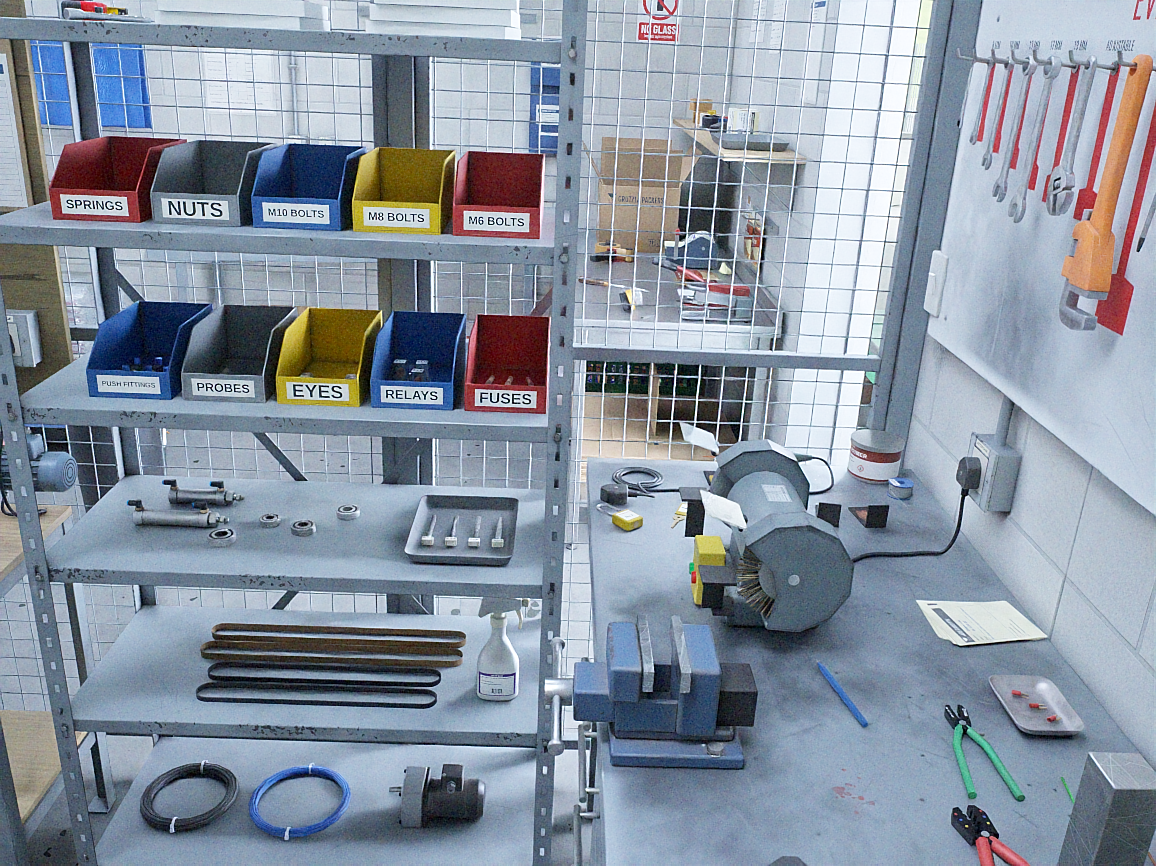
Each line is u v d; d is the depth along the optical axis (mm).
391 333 1889
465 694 2001
